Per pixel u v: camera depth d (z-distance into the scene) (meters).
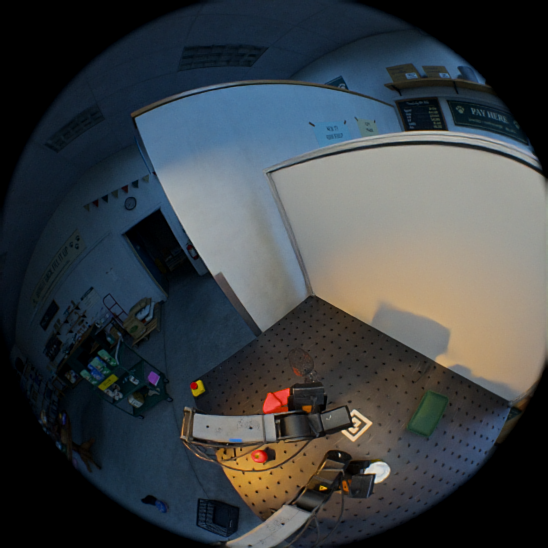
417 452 0.206
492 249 0.165
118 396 1.119
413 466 0.164
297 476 0.299
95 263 2.684
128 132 1.833
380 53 0.621
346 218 0.516
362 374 0.564
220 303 3.021
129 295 3.398
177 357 2.220
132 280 3.378
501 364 0.144
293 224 0.790
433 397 0.337
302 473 0.307
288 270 1.072
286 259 1.041
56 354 1.709
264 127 0.718
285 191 0.683
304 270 0.954
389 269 0.480
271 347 0.846
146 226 6.857
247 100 0.610
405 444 0.259
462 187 0.179
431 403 0.324
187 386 1.733
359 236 0.515
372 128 1.149
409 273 0.418
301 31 0.579
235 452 0.425
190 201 0.671
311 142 0.887
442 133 0.140
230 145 0.673
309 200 0.605
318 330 0.830
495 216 0.133
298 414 0.273
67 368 2.070
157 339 2.765
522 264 0.088
